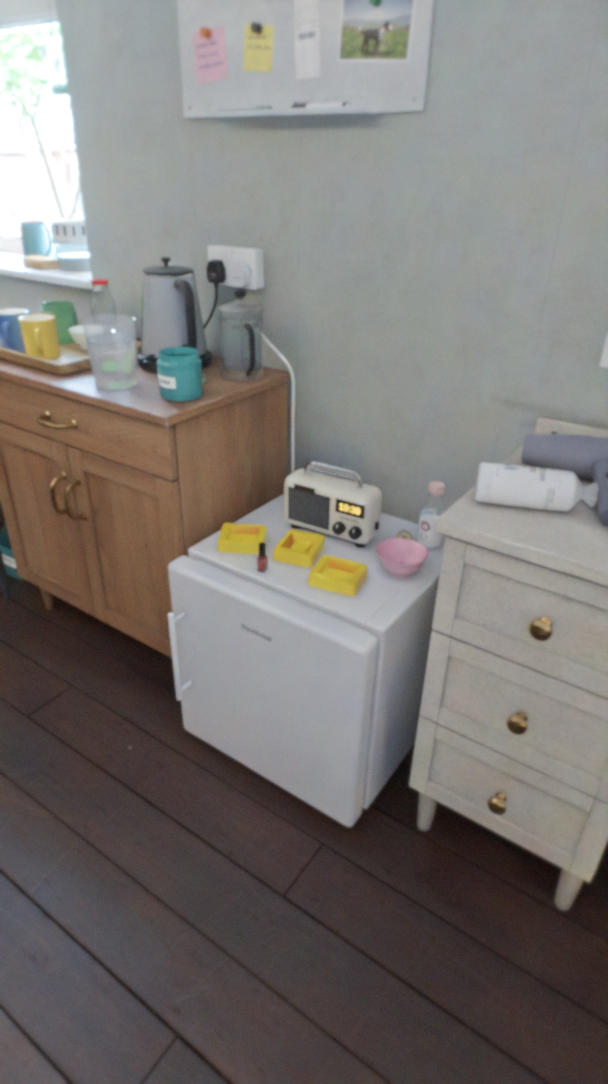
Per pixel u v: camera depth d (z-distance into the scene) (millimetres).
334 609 1188
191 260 1646
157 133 1553
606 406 1218
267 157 1414
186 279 1484
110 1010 1070
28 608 2033
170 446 1323
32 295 2070
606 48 1012
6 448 1709
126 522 1527
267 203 1458
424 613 1293
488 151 1163
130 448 1395
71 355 1638
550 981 1122
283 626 1188
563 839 1119
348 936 1181
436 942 1174
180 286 1437
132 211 1694
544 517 994
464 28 1109
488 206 1198
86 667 1800
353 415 1551
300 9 1243
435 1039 1043
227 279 1563
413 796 1448
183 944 1163
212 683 1398
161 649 1648
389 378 1456
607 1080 1000
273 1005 1081
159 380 1357
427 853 1327
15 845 1326
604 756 1006
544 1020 1069
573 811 1083
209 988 1101
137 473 1416
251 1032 1047
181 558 1339
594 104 1048
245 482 1568
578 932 1195
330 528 1382
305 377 1587
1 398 1611
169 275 1464
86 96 1631
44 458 1622
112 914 1207
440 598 1056
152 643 1661
